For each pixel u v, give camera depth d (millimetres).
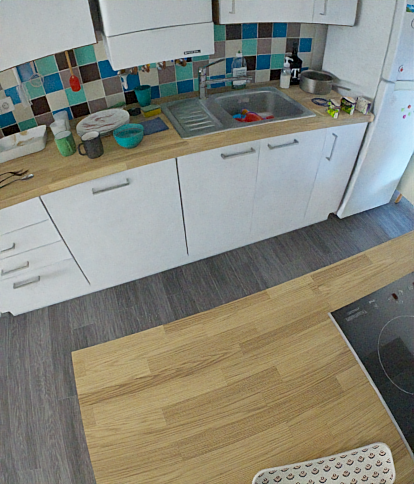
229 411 549
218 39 1406
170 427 534
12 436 1229
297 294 716
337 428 503
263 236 1988
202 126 1308
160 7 922
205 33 1054
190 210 1495
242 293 1752
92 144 1123
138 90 1403
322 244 1956
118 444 513
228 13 1033
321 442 489
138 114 1429
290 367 599
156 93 1546
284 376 588
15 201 1081
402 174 2000
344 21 1165
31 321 1689
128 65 1063
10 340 1603
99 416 551
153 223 1475
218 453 496
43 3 784
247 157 1358
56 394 1394
